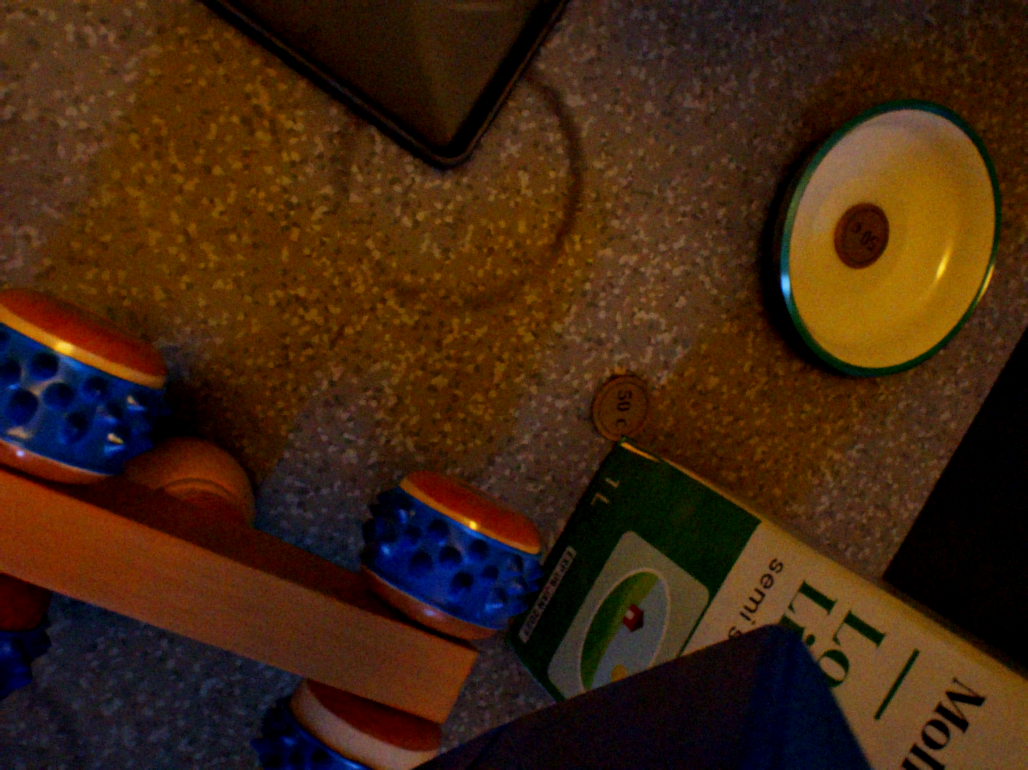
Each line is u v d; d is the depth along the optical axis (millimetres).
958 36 422
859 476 456
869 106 413
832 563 300
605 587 369
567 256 378
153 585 248
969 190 418
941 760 250
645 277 392
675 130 383
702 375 413
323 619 265
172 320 331
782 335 423
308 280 344
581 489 403
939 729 254
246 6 313
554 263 377
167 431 338
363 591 287
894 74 414
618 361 396
